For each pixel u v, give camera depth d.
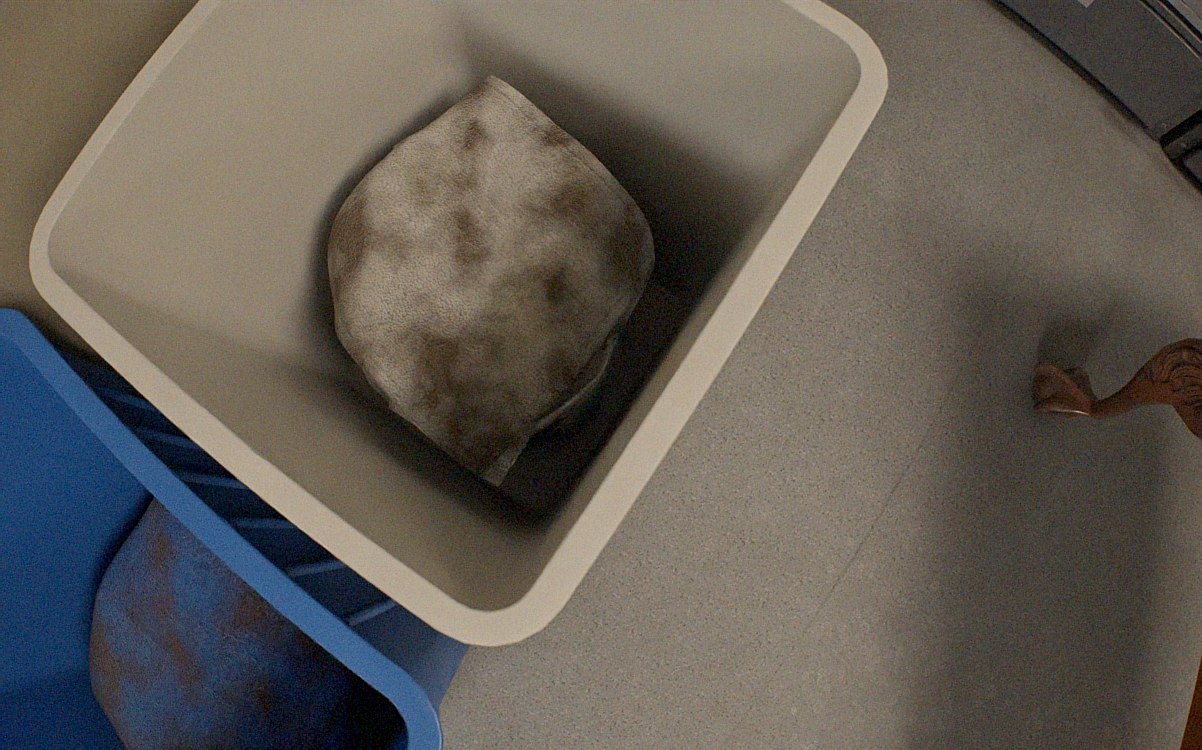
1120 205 0.959
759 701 0.868
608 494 0.342
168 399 0.345
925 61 0.980
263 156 0.518
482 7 0.565
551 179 0.580
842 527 0.895
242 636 0.532
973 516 0.898
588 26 0.512
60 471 0.487
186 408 0.345
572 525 0.354
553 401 0.577
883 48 0.981
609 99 0.595
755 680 0.871
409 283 0.568
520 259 0.573
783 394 0.915
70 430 0.476
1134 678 0.867
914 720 0.864
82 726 0.557
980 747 0.858
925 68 0.978
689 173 0.631
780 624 0.880
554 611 0.335
